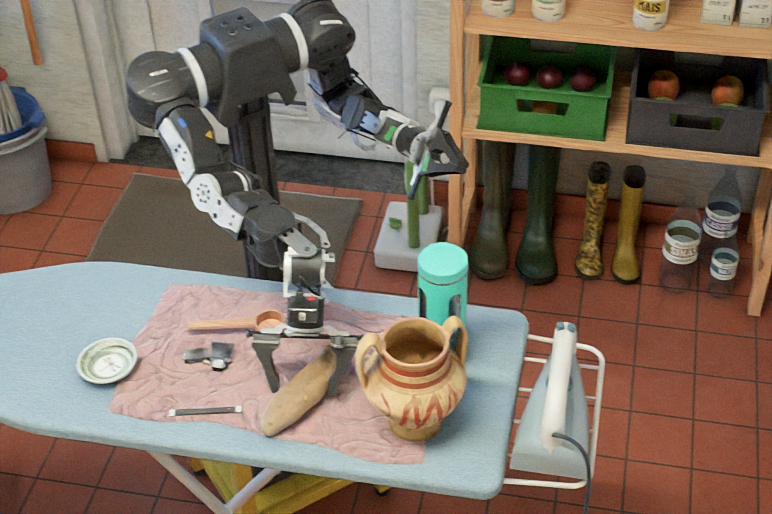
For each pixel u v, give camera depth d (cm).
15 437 309.9
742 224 353.9
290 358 206.5
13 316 215.5
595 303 338.0
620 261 344.2
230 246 357.7
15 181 364.1
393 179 377.7
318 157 386.5
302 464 191.1
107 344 207.7
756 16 286.0
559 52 325.8
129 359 205.6
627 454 300.7
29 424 198.5
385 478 189.1
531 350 326.2
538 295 340.8
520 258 346.0
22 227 367.3
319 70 228.3
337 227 361.6
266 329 195.1
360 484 296.6
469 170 356.2
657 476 295.8
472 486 186.9
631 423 307.6
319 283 192.7
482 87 305.1
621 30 288.8
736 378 317.2
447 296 191.6
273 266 198.2
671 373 319.0
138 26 368.1
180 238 360.8
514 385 201.1
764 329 329.2
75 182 381.8
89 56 364.9
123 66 376.9
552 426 182.5
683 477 295.4
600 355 207.6
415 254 343.3
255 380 203.2
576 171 354.7
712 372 318.9
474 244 349.8
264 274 248.4
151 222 366.3
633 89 300.9
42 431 198.6
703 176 347.2
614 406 311.7
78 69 366.3
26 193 368.8
